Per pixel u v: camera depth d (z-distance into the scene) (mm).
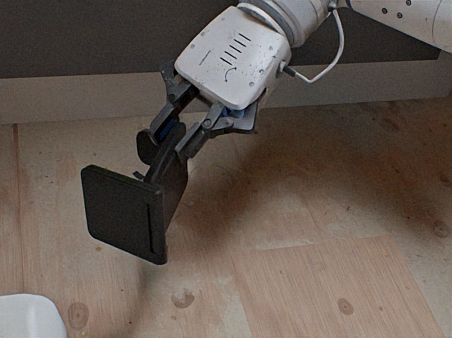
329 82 1093
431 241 933
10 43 898
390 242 922
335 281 862
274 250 885
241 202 939
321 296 842
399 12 711
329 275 867
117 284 814
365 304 842
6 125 986
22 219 866
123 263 838
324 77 1083
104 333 765
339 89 1109
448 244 934
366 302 845
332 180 995
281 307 822
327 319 819
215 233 892
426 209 978
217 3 936
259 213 928
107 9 900
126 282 818
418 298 860
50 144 970
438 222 962
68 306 784
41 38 904
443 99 1179
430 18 689
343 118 1104
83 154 964
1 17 869
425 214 970
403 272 887
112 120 1024
